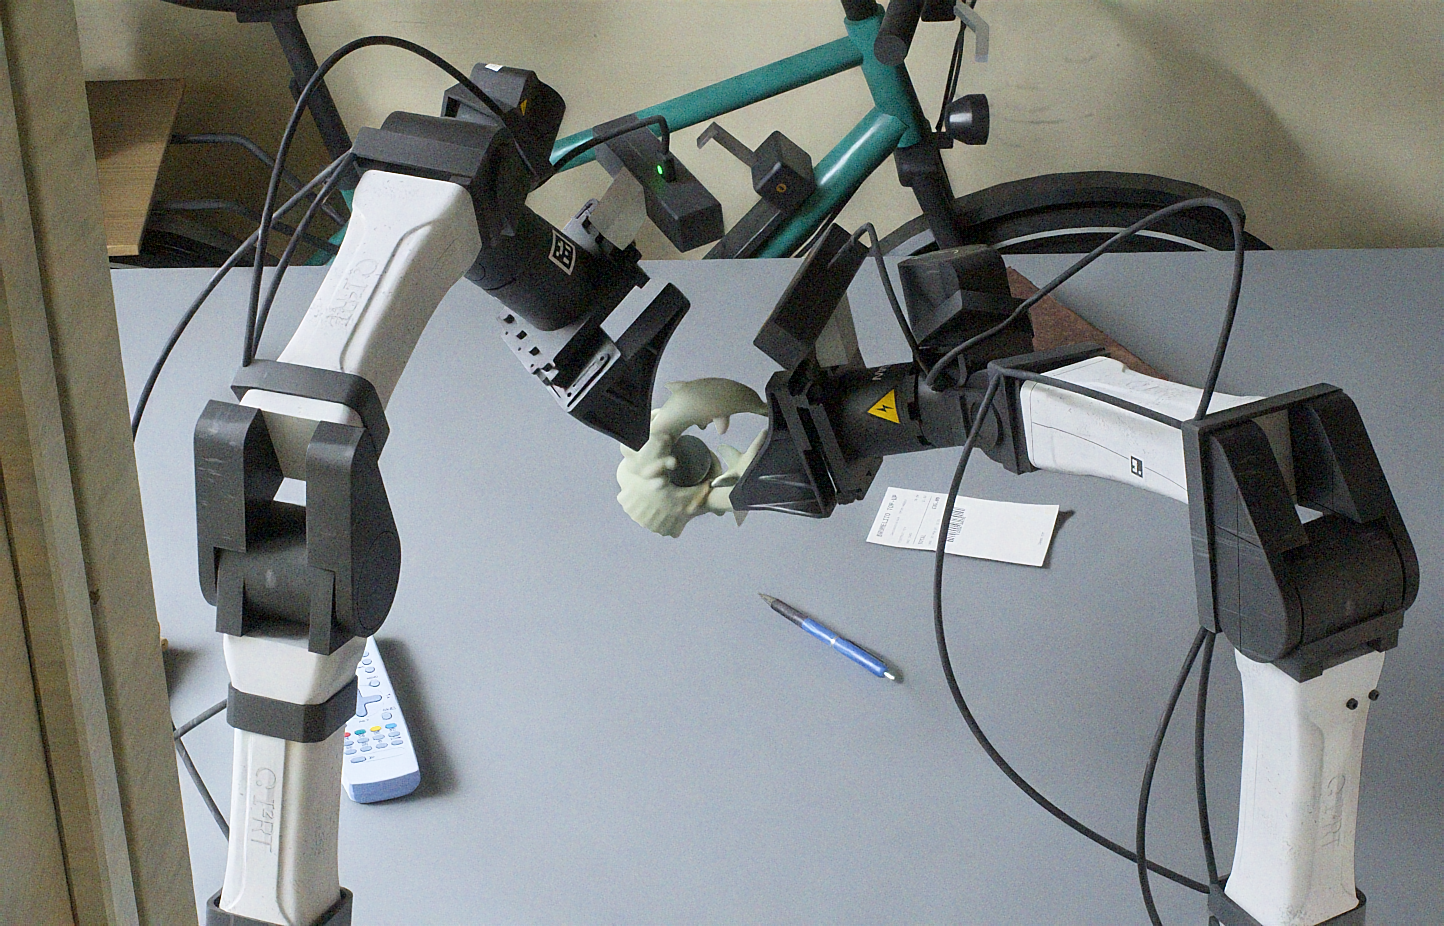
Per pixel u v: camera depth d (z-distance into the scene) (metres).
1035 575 2.049
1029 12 3.093
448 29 3.074
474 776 1.847
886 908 1.742
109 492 0.805
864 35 2.728
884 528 2.098
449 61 3.096
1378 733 1.895
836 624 1.995
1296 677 1.389
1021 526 2.098
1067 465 1.542
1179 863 1.781
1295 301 2.399
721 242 2.906
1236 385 2.280
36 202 0.732
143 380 2.270
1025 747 1.879
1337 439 1.399
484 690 1.926
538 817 1.813
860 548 2.076
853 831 1.804
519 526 2.097
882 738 1.886
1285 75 3.152
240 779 1.446
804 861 1.779
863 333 2.346
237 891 1.465
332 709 1.435
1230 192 3.237
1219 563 1.402
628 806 1.823
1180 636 1.987
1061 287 2.416
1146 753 1.875
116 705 0.831
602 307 1.624
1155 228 2.867
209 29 3.061
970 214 2.850
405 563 2.054
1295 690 1.398
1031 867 1.776
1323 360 2.315
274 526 1.410
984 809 1.824
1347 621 1.388
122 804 0.854
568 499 2.128
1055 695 1.928
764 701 1.919
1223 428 1.385
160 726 0.872
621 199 1.627
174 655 1.957
